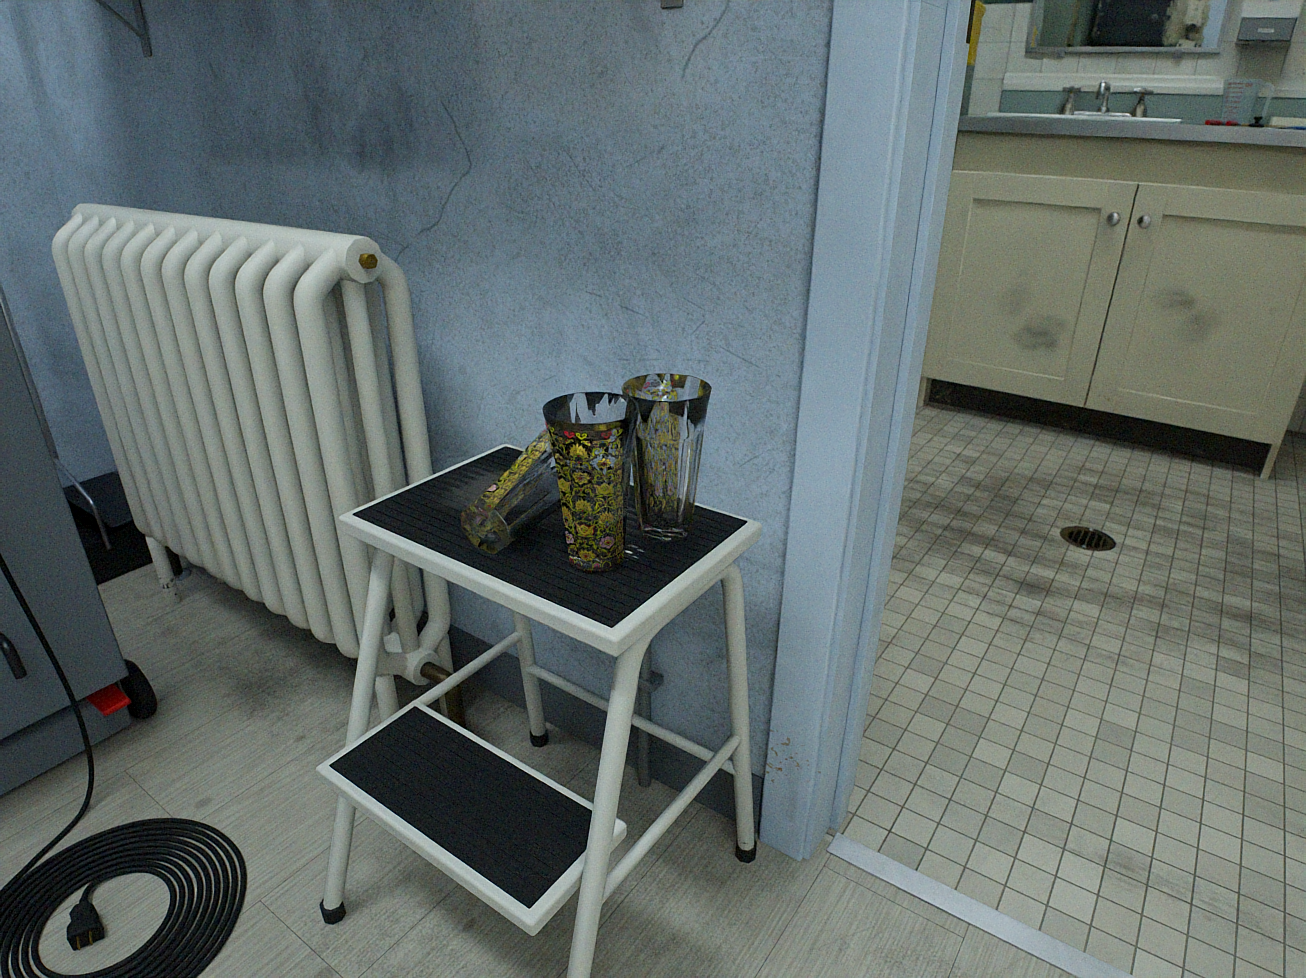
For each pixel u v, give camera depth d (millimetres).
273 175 1145
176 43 1169
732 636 826
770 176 716
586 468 639
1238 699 1289
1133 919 932
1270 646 1418
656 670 1054
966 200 2246
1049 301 2225
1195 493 1998
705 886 980
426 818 763
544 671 1095
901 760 1172
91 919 891
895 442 806
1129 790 1116
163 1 1150
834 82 641
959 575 1640
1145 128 1922
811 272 714
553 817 766
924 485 2030
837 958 894
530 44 810
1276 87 2117
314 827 1053
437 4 860
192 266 988
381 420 989
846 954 898
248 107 1122
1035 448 2257
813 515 808
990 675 1349
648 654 1021
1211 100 2214
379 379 1043
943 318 2406
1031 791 1117
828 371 740
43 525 991
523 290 942
